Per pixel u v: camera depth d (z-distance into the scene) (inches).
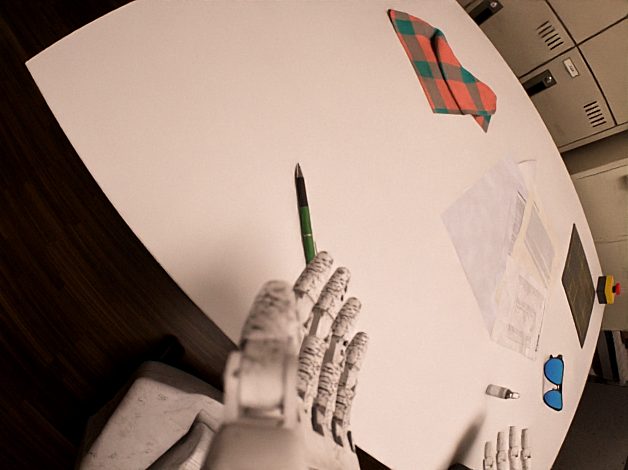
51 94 8.49
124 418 18.93
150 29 10.41
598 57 17.99
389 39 15.76
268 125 11.82
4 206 27.59
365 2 15.80
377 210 13.12
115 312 32.46
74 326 29.93
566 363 19.78
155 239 9.63
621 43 15.20
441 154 15.44
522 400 16.15
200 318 36.48
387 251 13.00
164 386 21.12
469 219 15.47
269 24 12.69
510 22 23.05
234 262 10.54
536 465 16.88
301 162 12.10
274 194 11.47
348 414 5.54
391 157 13.94
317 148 12.48
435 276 13.89
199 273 10.03
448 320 13.88
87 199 32.90
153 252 9.54
